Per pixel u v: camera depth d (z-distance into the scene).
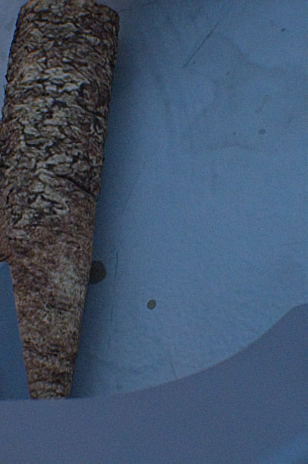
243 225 0.293
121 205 0.316
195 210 0.302
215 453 0.120
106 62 0.311
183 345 0.290
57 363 0.286
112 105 0.330
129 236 0.311
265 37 0.309
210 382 0.137
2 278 0.205
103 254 0.314
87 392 0.301
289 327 0.157
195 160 0.308
